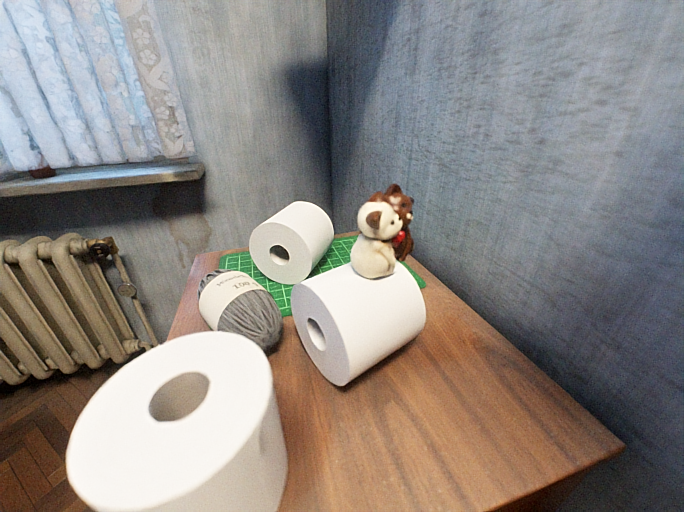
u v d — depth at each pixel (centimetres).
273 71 95.6
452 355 33.8
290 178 113.9
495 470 23.0
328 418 27.4
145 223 106.5
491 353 33.9
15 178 87.3
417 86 50.2
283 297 45.1
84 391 117.8
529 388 29.5
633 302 24.4
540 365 34.5
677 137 20.2
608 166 24.6
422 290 46.0
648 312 23.4
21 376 105.0
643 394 24.6
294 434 26.1
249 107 98.5
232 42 89.0
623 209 24.1
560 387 29.5
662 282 22.3
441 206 48.9
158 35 68.1
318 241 46.4
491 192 37.9
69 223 99.4
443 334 37.0
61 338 106.8
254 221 118.0
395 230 26.3
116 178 84.6
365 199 83.8
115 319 113.0
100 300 105.5
